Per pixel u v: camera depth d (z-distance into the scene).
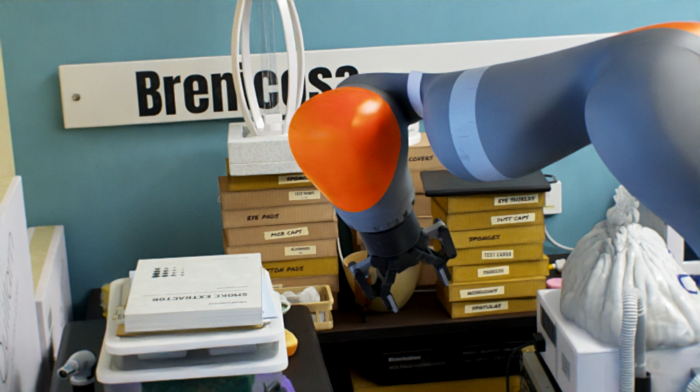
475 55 3.492
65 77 3.390
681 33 1.469
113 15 3.395
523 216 3.173
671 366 2.555
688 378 2.563
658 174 1.413
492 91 1.544
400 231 1.785
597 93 1.441
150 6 3.399
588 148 3.620
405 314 3.259
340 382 3.566
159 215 3.536
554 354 2.739
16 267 2.643
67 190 3.493
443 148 1.577
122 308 2.366
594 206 3.663
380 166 1.678
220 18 3.426
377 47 3.461
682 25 1.494
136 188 3.512
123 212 3.524
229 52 3.450
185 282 2.361
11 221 2.624
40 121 3.441
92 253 3.542
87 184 3.495
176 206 3.535
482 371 3.291
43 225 3.509
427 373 3.274
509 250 3.190
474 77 1.571
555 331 2.715
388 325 3.191
